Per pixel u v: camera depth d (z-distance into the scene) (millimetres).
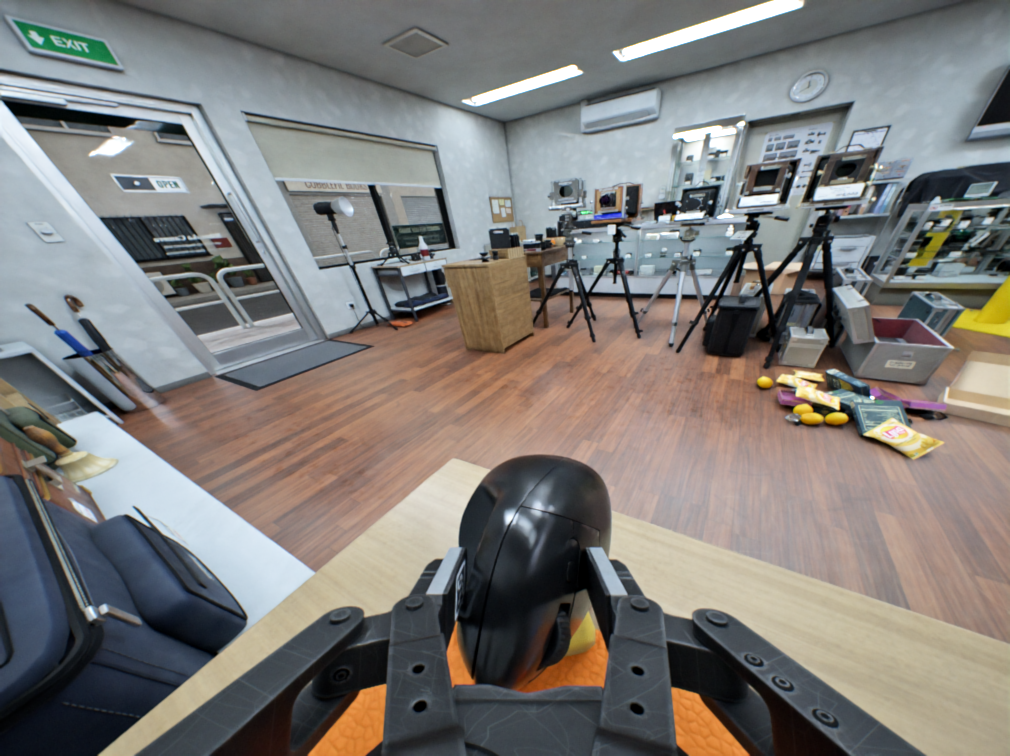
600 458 1294
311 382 2228
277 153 2530
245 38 2168
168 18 1912
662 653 73
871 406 1305
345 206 2753
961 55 2623
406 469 1329
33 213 1704
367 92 2911
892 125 2978
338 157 2895
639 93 3500
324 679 84
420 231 3876
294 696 71
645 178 4073
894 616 179
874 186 3042
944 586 783
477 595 115
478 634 109
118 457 743
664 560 218
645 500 1088
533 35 2431
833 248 3390
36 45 1578
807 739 61
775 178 1778
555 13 2194
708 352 2109
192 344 2392
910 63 2750
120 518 396
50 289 1802
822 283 3594
